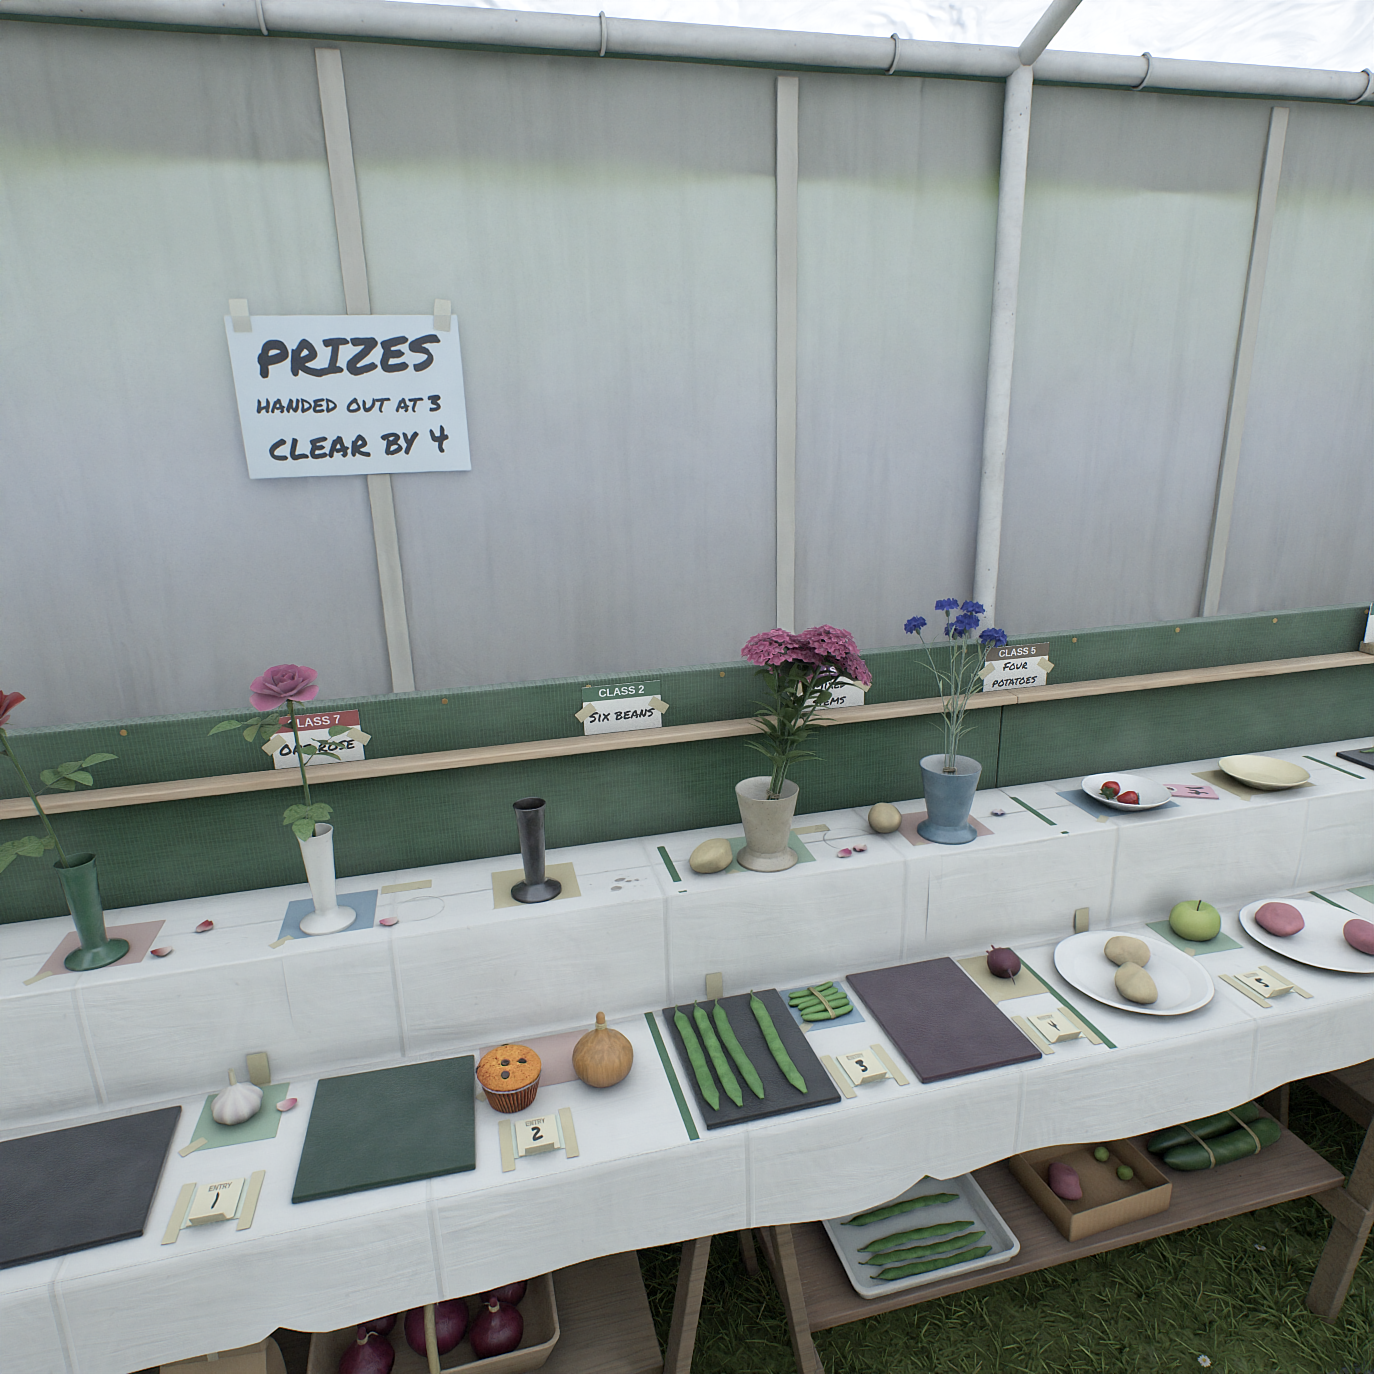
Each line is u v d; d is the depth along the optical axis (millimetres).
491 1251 1061
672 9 1229
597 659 1495
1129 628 1621
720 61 1310
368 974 1217
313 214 1227
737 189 1351
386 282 1269
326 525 1341
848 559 1557
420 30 1172
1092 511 1650
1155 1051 1250
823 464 1501
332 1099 1173
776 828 1345
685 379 1404
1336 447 1747
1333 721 1797
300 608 1365
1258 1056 1301
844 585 1568
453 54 1219
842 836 1466
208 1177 1069
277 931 1238
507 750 1361
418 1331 1313
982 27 1327
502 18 1185
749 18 1260
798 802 1544
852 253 1420
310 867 1214
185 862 1318
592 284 1338
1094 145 1466
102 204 1168
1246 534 1750
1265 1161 1646
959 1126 1196
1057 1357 1592
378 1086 1194
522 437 1373
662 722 1443
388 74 1205
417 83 1217
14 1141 1119
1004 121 1402
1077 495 1633
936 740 1579
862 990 1362
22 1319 939
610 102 1279
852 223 1408
